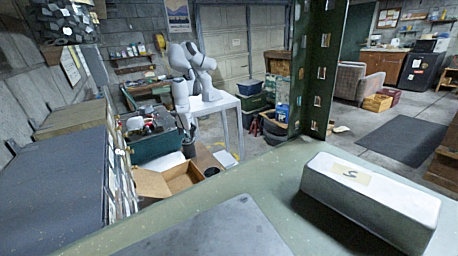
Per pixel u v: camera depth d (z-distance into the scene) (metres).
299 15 0.204
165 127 1.367
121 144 0.688
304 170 0.175
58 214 0.248
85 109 0.644
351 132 2.931
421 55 3.985
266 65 3.327
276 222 0.158
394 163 2.229
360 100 3.623
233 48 4.258
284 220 0.159
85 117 0.573
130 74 3.363
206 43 3.885
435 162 1.885
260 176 0.208
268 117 2.723
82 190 0.285
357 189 0.144
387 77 4.645
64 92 0.879
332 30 0.207
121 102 3.439
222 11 3.837
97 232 0.162
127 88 2.912
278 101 2.855
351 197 0.146
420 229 0.117
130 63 3.303
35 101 0.577
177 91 0.988
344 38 5.799
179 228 0.123
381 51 4.592
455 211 0.154
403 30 4.472
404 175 2.048
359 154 2.431
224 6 3.823
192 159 1.184
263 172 0.214
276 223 0.157
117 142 0.614
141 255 0.109
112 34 3.031
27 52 0.643
